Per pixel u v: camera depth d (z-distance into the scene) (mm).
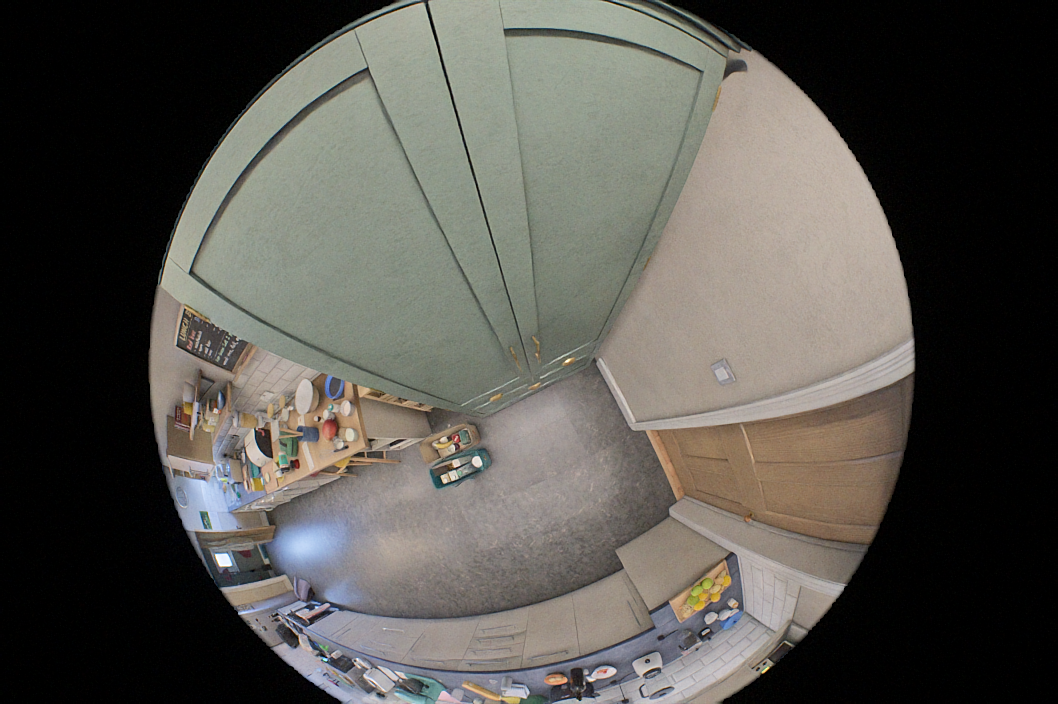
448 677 458
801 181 118
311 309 276
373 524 1641
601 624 820
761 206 261
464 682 438
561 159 268
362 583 1390
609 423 1815
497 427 1872
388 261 305
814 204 119
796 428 461
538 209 352
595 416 1841
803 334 288
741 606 468
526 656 673
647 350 1111
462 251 360
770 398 441
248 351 578
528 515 1644
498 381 1173
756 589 408
